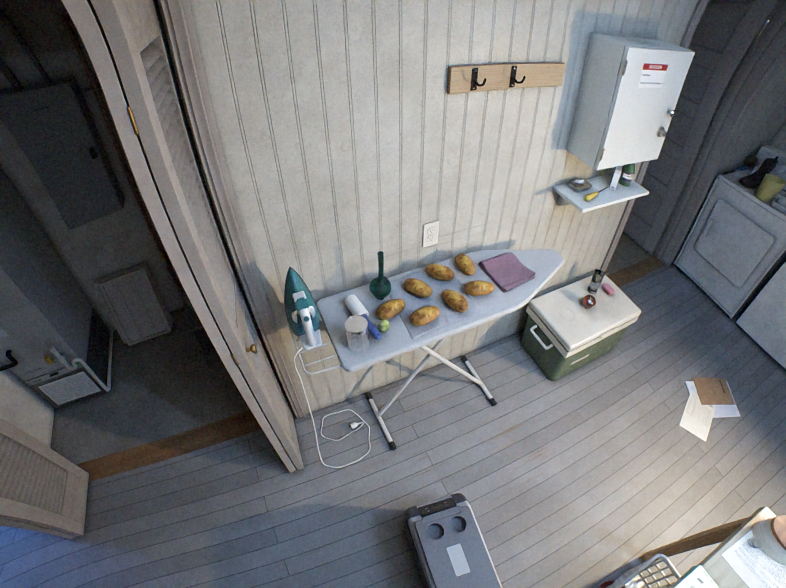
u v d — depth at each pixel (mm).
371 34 995
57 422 2045
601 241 2247
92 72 1501
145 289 2379
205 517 1752
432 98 1215
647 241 3056
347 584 1568
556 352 2134
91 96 1569
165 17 741
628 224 3197
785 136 2339
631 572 1392
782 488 1705
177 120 896
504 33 1131
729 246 2399
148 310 2451
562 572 1557
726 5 1834
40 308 1663
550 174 1677
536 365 2373
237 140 1057
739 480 1751
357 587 1559
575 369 2319
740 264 2348
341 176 1286
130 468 1895
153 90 716
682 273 2928
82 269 2152
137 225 2164
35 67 1386
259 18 849
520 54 1208
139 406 2170
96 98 1587
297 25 901
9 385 1749
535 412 2159
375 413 2159
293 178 1218
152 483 1850
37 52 1359
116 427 2061
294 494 1865
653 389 2212
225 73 913
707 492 1730
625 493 1793
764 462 1806
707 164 2320
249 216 1242
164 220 820
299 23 900
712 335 2475
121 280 2286
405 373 2307
